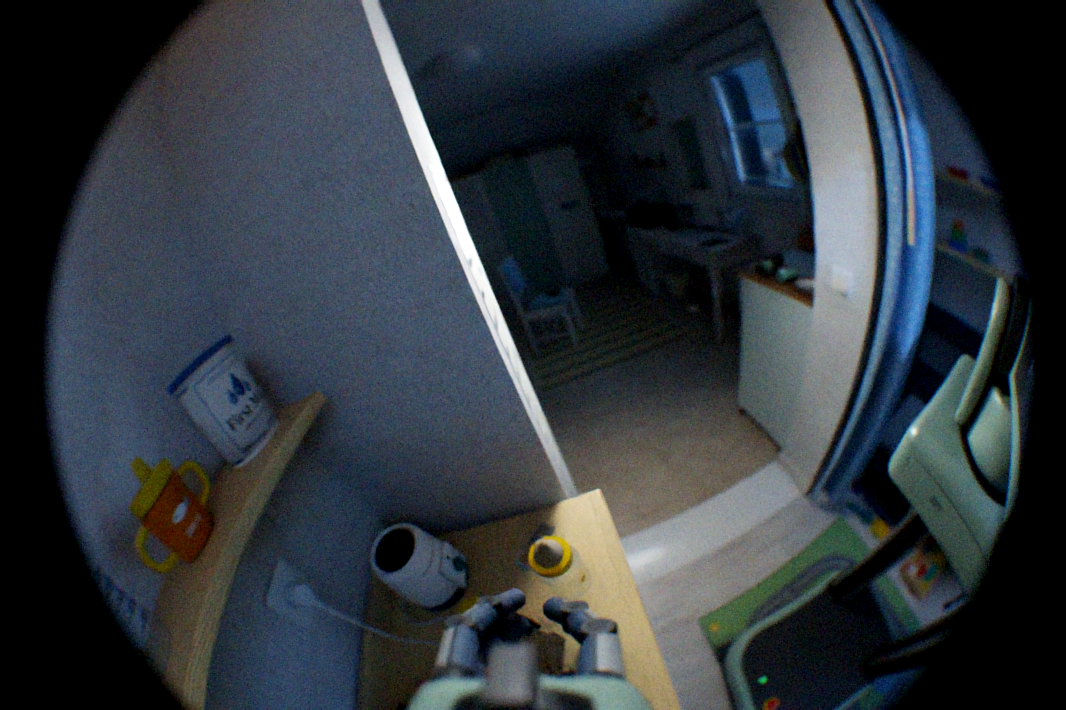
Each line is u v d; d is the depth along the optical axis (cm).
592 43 138.0
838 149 37.7
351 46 17.3
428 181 29.0
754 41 74.5
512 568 43.1
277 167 22.8
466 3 68.2
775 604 65.1
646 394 195.3
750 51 83.4
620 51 155.6
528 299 429.3
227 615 12.9
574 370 246.9
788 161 60.6
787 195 132.7
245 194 22.9
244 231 25.1
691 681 55.7
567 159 341.7
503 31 103.7
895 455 16.6
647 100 208.2
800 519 87.5
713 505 115.0
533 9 85.4
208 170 18.6
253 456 22.4
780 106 95.4
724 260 180.1
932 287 50.7
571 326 260.0
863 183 35.7
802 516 88.0
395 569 40.3
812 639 35.6
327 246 29.5
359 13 14.6
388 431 43.3
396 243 31.3
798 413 95.4
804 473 95.3
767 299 100.3
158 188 13.3
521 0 75.1
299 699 12.4
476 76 157.6
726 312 242.1
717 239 187.4
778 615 49.0
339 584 34.3
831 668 23.2
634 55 164.9
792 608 48.0
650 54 160.1
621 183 364.0
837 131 34.5
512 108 257.5
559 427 197.8
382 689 24.0
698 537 105.6
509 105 249.6
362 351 36.7
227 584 9.8
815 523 81.7
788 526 88.4
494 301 57.0
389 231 30.4
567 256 406.5
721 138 161.5
